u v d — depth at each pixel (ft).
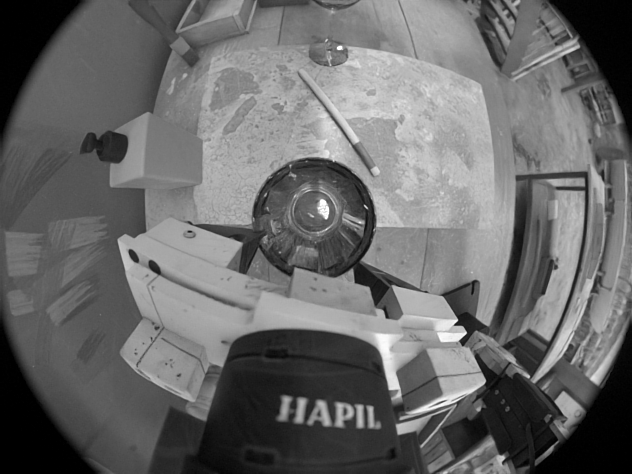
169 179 0.619
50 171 0.262
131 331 0.766
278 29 0.741
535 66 1.744
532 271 3.073
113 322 0.638
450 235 0.919
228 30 0.669
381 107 0.823
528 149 3.372
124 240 0.204
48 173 0.252
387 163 0.866
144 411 0.581
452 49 0.735
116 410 0.372
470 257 0.941
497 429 0.220
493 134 0.825
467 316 0.914
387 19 0.716
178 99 0.800
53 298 0.267
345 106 0.825
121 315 0.716
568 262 4.007
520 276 3.183
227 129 0.837
